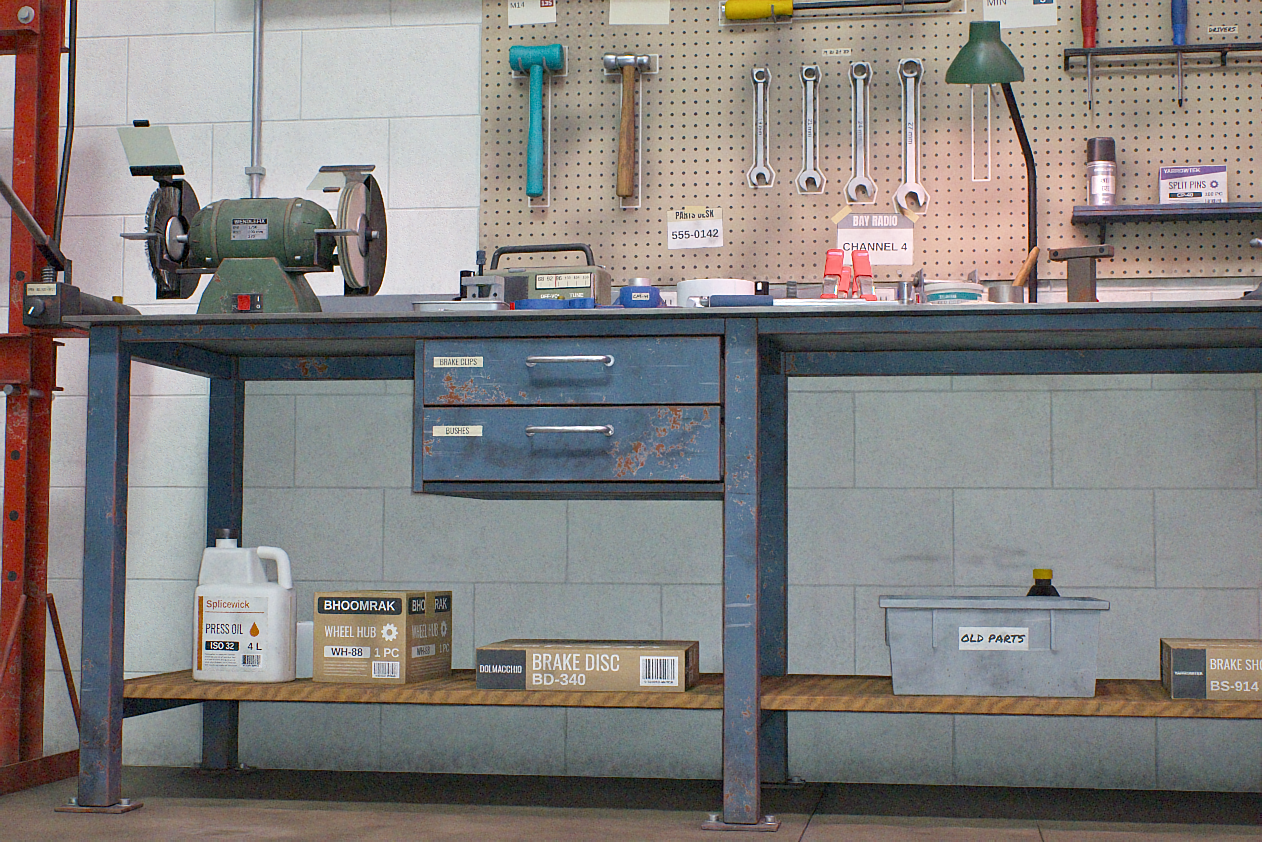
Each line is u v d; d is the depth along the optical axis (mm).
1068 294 3451
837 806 3711
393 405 4294
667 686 3542
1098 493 4050
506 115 4278
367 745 4251
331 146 4356
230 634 3720
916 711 3431
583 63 4259
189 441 4360
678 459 3452
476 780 4090
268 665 3700
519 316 3476
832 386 4149
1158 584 4020
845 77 4169
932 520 4098
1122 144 4071
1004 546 4072
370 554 4279
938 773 4062
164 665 4334
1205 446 4024
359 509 4290
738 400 3453
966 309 3354
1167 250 4042
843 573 4119
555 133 4258
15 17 3995
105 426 3631
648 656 3549
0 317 4449
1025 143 3982
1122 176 4067
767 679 3895
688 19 4230
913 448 4114
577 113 4254
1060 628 3464
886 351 4038
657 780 4108
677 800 3786
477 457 3508
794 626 4127
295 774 4179
